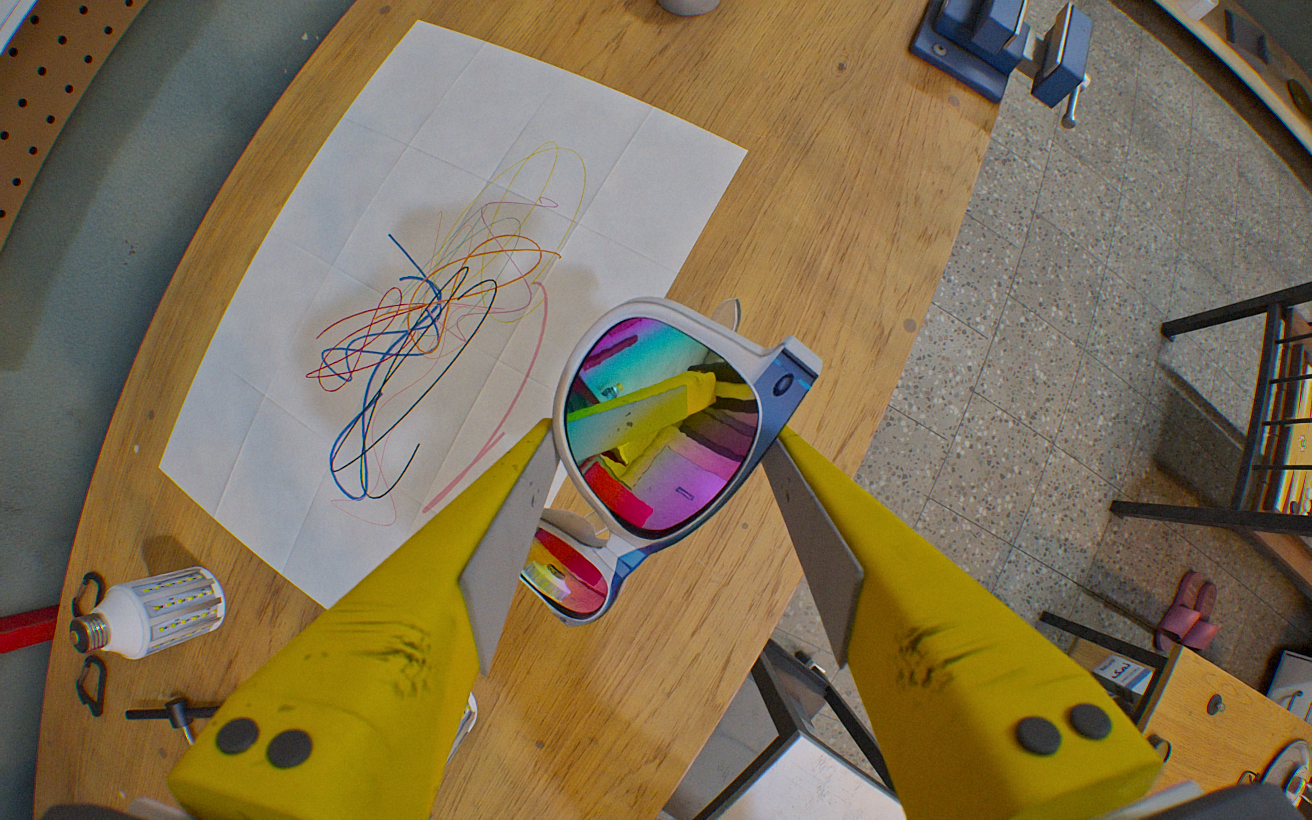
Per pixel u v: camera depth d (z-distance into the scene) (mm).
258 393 387
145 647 280
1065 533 1220
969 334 1263
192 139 362
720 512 382
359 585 64
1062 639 1194
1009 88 1335
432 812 358
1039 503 1226
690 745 367
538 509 114
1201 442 1244
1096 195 1308
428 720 54
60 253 286
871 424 389
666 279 397
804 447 114
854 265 399
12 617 317
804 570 95
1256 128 1363
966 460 1235
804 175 406
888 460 1234
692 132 408
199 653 366
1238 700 713
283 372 389
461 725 336
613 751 366
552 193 402
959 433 1241
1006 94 1333
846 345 394
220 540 376
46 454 332
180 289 395
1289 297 817
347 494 381
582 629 374
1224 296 1288
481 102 410
